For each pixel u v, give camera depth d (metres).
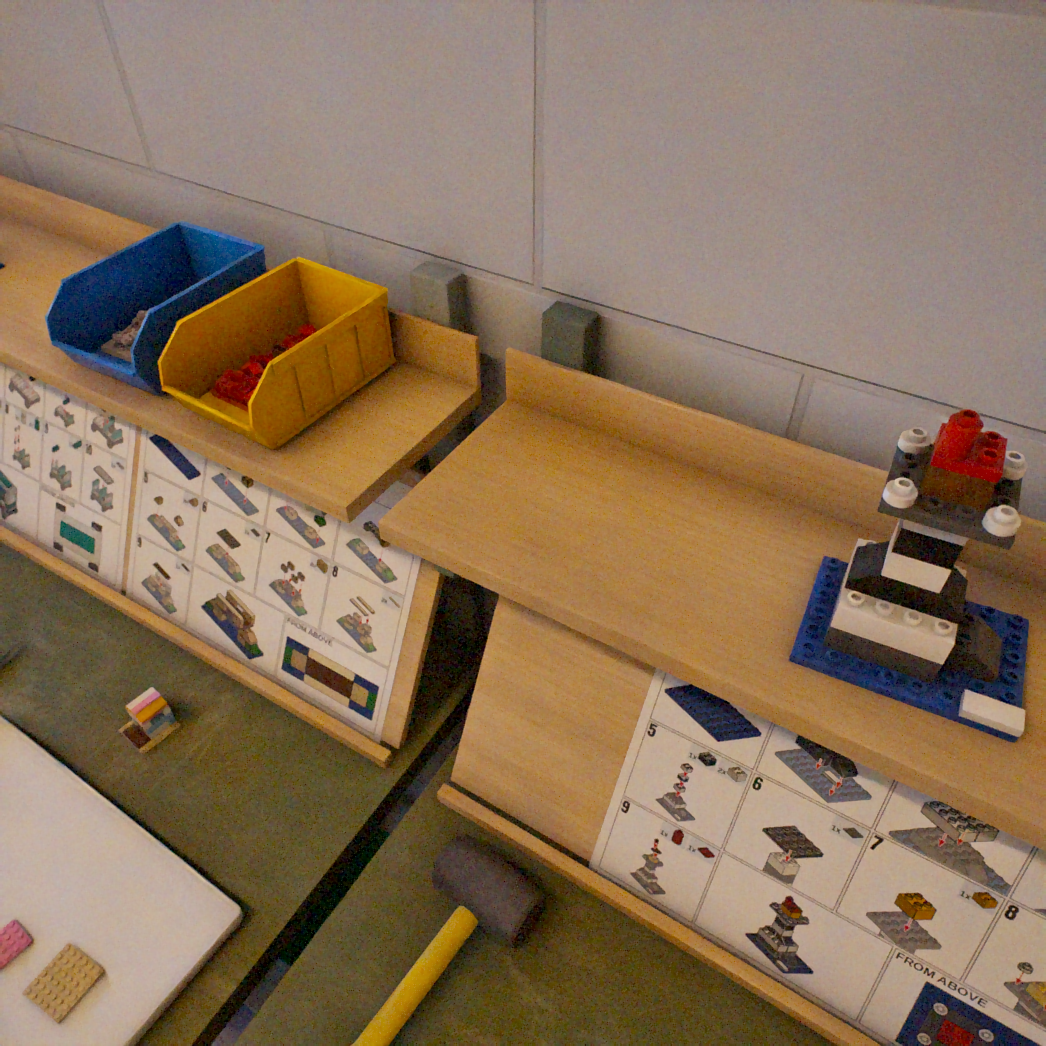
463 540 0.603
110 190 0.908
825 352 0.580
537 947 0.783
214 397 0.718
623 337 0.663
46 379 0.773
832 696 0.505
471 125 0.621
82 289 0.741
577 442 0.682
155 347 0.704
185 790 0.900
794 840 0.728
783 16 0.473
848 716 0.495
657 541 0.600
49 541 1.151
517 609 0.817
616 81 0.544
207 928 0.796
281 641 0.978
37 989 0.758
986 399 0.541
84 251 0.928
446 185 0.666
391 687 0.912
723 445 0.630
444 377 0.751
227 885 0.828
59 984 0.761
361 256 0.765
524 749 0.845
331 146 0.705
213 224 0.850
